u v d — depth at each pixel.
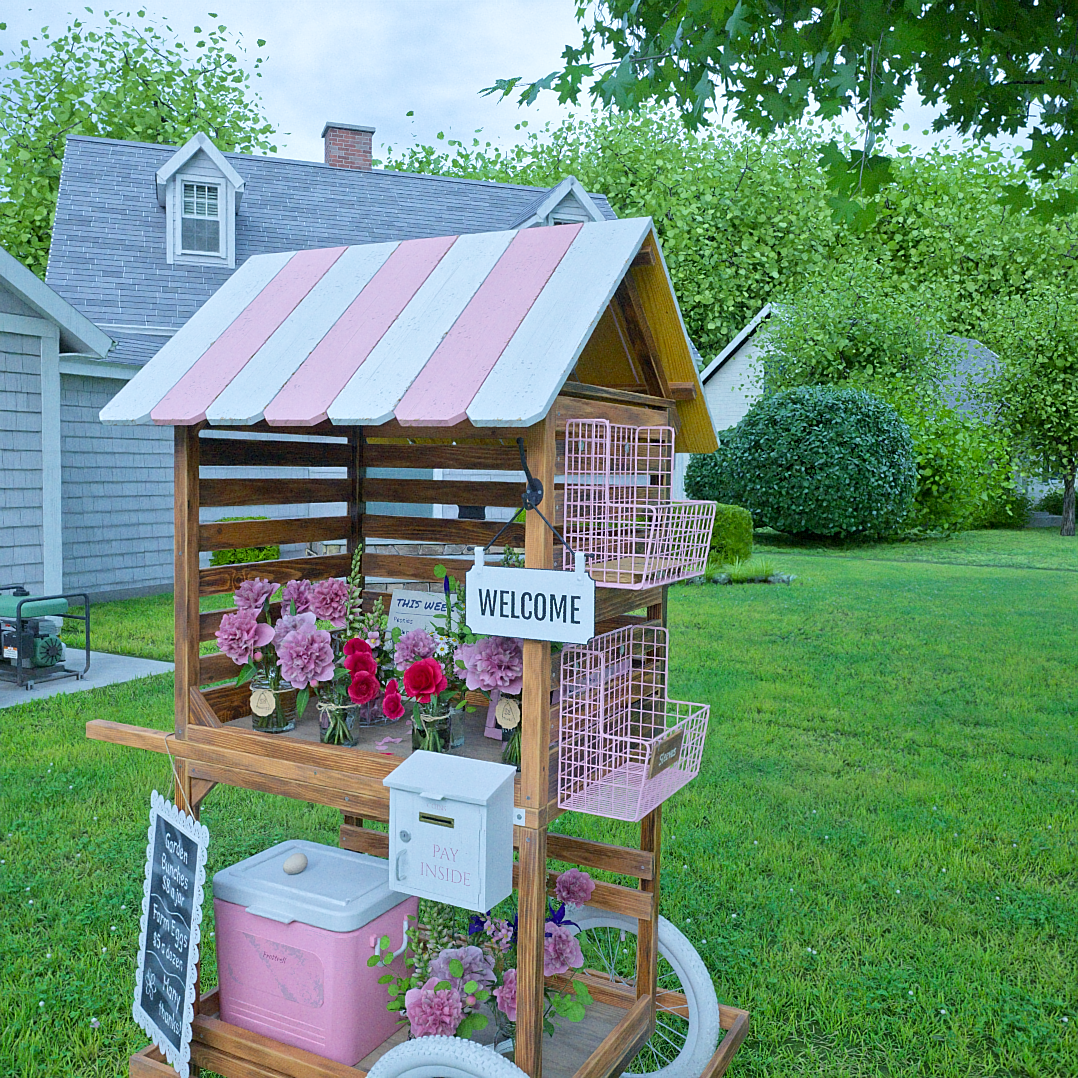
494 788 1.809
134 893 3.689
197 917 2.146
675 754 1.951
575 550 1.943
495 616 1.854
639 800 1.844
